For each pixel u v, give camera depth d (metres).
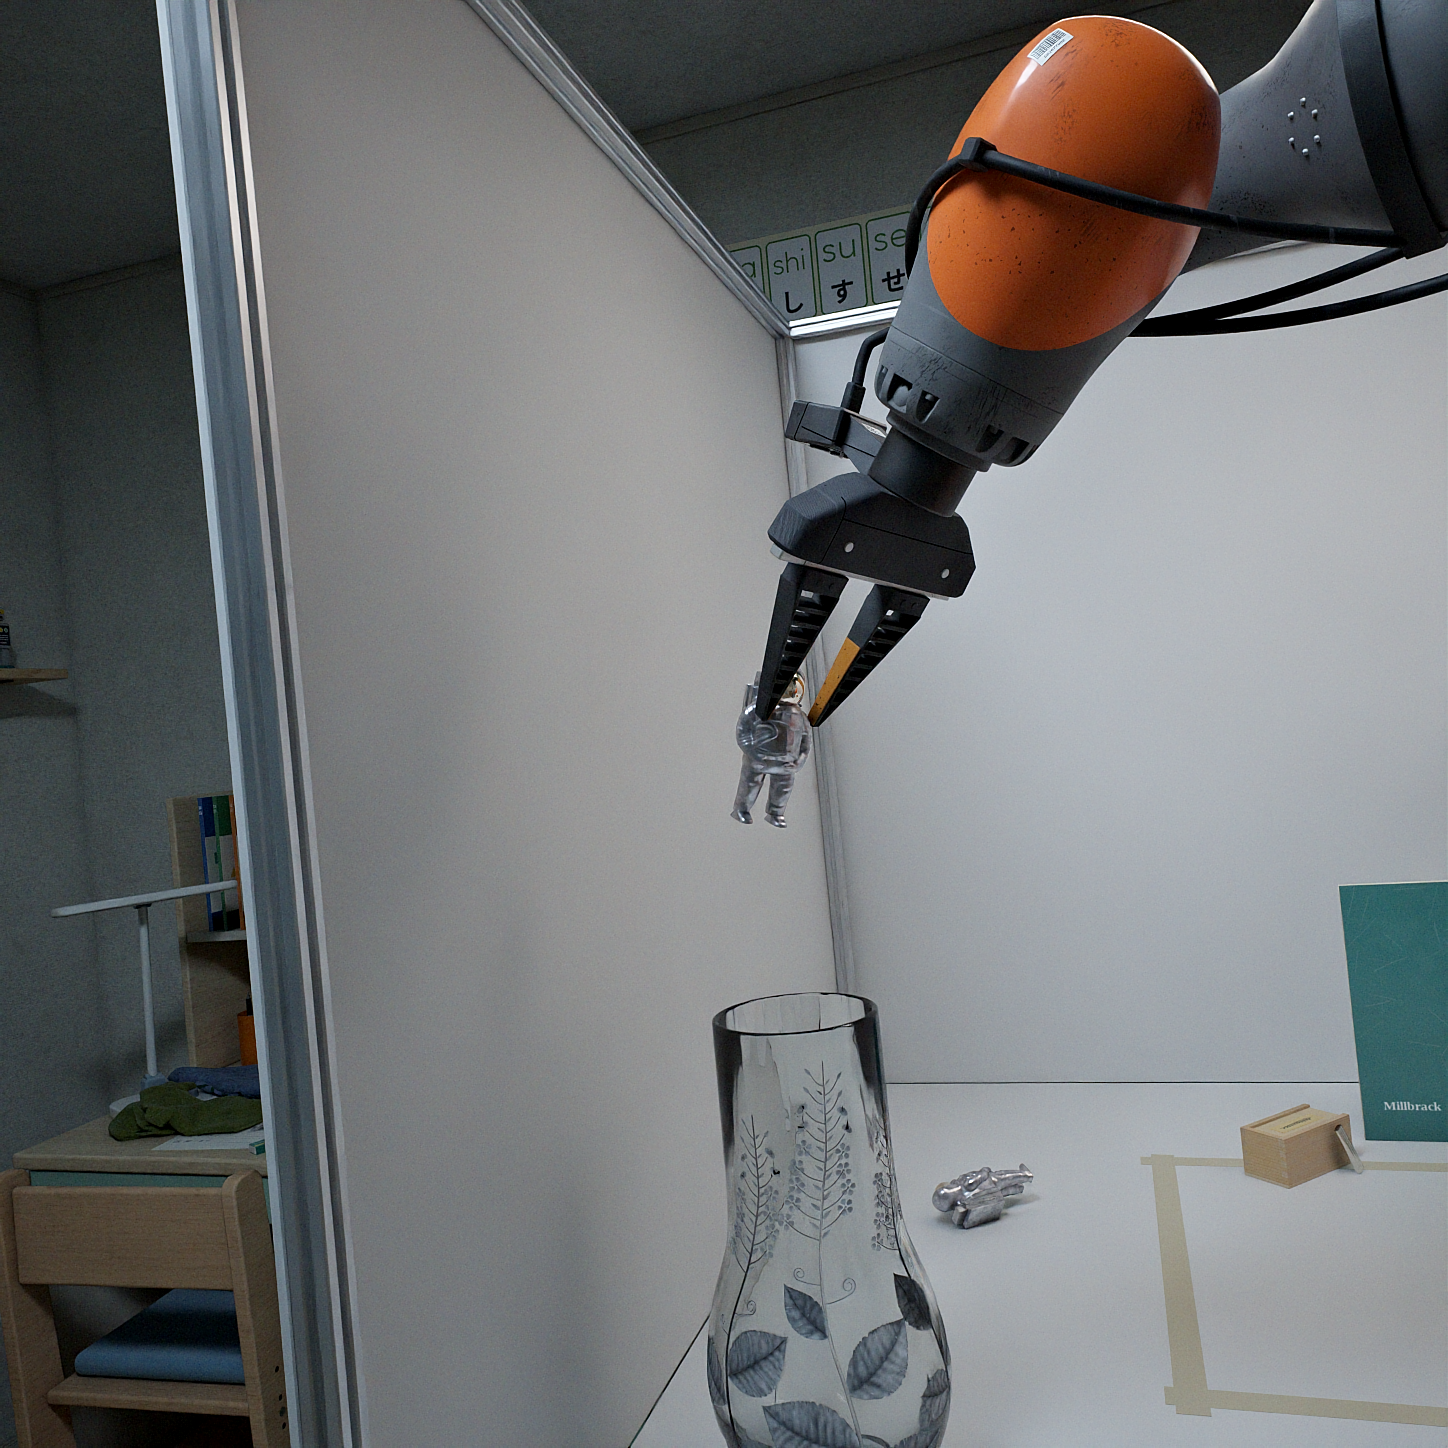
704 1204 1.021
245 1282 1.674
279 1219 0.522
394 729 0.639
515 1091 0.728
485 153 0.809
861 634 0.726
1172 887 1.470
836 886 1.573
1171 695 1.466
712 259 1.295
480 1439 0.656
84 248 2.527
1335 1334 0.894
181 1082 2.153
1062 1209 1.146
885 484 0.663
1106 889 1.492
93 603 2.696
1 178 2.211
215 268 0.527
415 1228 0.616
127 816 2.679
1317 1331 0.900
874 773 1.571
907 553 0.686
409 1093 0.621
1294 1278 0.979
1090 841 1.496
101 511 2.682
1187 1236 1.068
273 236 0.581
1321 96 0.569
